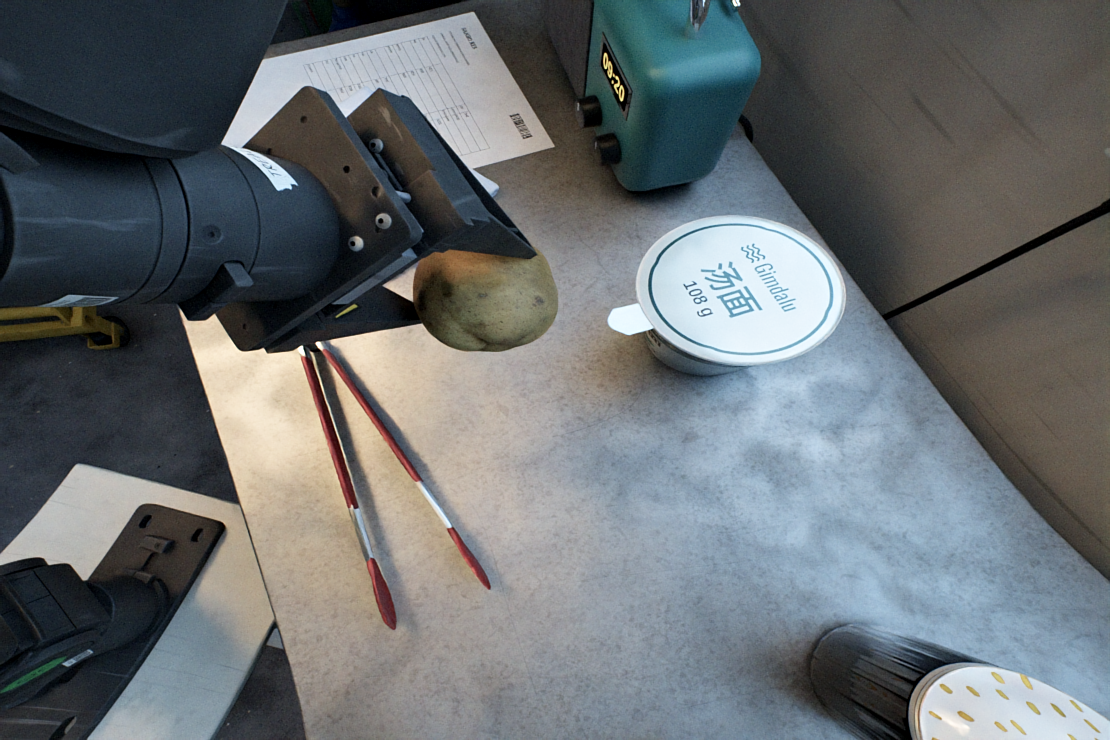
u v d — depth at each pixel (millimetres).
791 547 434
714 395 473
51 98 119
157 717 484
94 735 483
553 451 457
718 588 424
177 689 489
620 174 502
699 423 465
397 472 452
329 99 206
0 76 116
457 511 442
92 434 1270
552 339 490
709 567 429
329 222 207
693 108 417
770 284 398
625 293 504
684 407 469
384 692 402
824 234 735
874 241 662
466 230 223
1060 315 510
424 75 583
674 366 466
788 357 380
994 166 506
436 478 450
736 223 415
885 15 545
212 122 140
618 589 424
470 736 394
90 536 529
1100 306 483
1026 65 467
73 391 1302
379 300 311
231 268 181
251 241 183
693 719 397
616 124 467
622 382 477
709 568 429
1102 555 598
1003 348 571
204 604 509
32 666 379
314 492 447
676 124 431
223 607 509
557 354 485
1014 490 448
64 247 143
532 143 556
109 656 489
